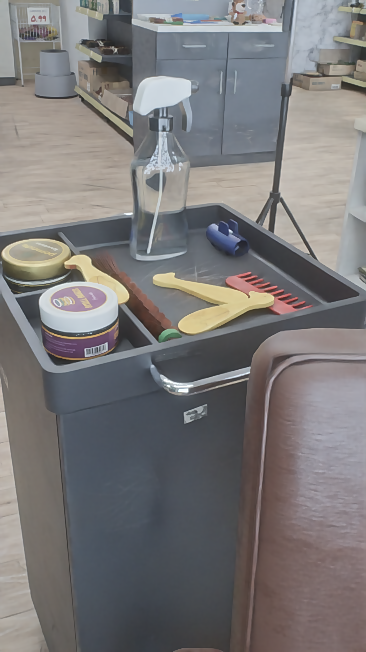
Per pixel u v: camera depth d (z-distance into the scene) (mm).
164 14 3962
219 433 754
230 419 752
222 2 4069
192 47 3681
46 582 982
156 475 738
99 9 4989
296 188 3807
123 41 5320
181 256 939
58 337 663
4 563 1391
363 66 6689
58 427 647
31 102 5809
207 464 771
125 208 3406
